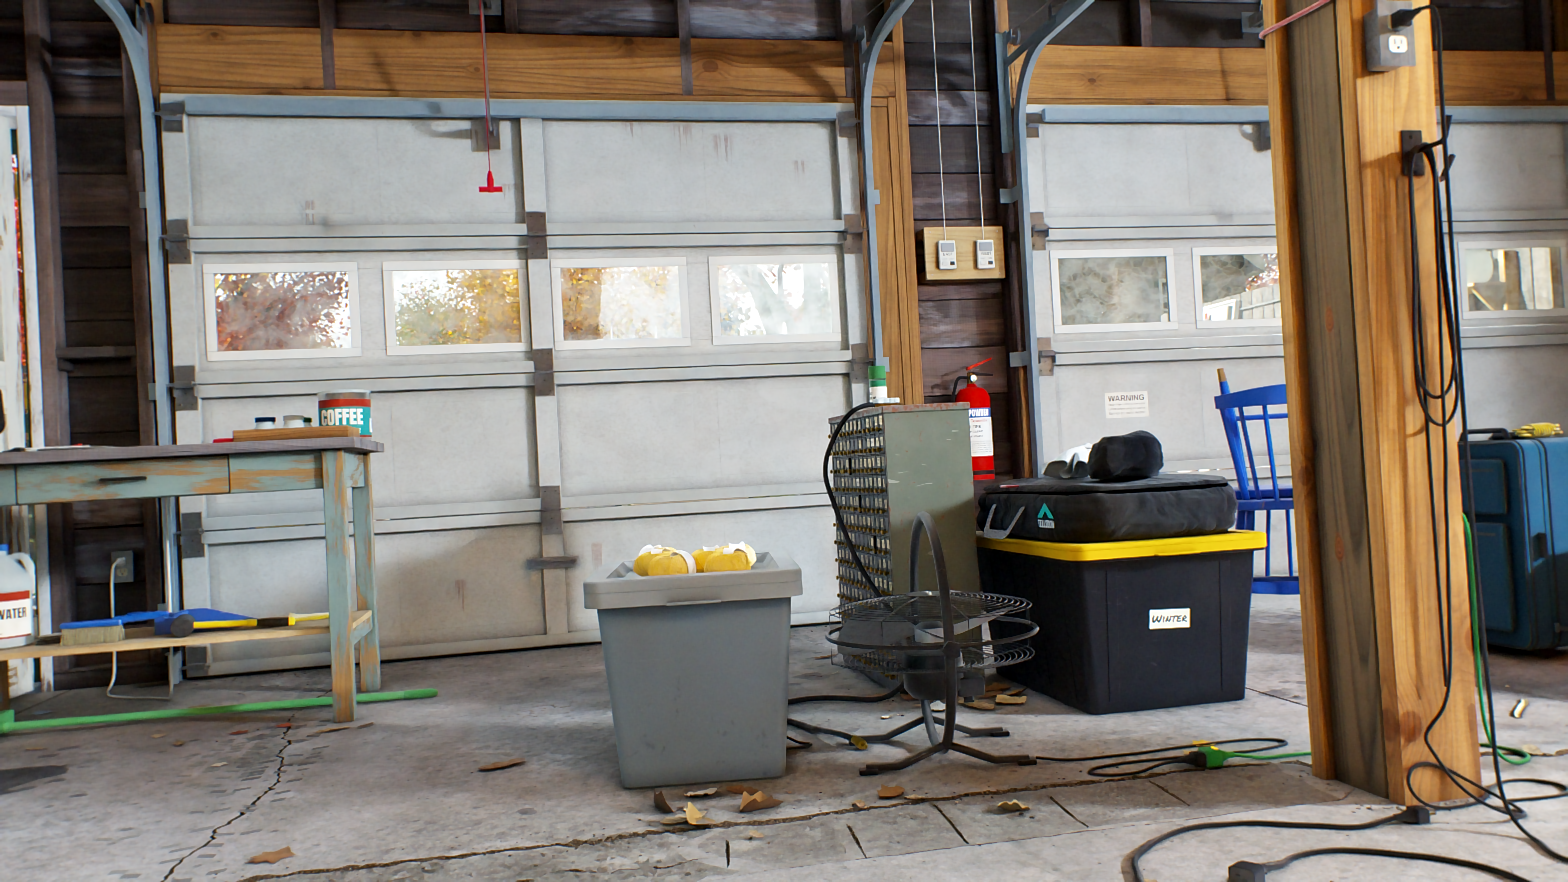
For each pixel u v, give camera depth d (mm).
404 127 4468
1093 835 1962
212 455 3325
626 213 4631
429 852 2072
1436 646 2062
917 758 2416
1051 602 2984
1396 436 2060
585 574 4550
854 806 2199
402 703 3522
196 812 2434
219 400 4303
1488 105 5481
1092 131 5053
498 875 1944
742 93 4761
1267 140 5178
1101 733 2661
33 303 4203
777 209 4756
